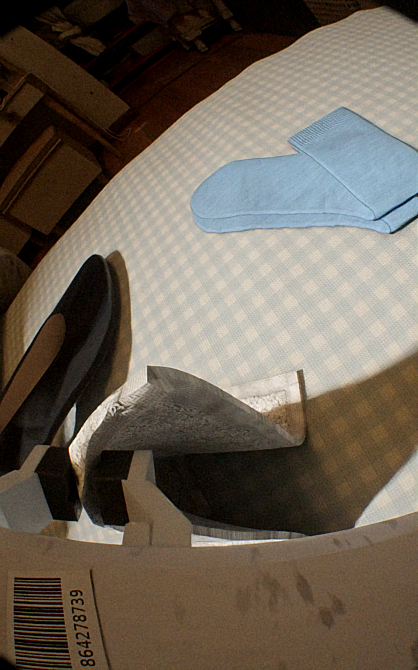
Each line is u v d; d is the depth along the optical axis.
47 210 1.388
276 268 0.229
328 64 0.269
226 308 0.244
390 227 0.185
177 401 0.104
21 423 0.226
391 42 0.230
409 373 0.167
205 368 0.240
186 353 0.252
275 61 0.317
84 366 0.268
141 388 0.078
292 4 0.919
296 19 1.003
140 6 1.216
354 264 0.201
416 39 0.211
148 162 0.369
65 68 1.237
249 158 0.275
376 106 0.221
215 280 0.257
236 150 0.287
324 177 0.224
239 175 0.266
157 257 0.301
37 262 1.735
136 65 1.900
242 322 0.233
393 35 0.231
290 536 0.135
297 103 0.272
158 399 0.082
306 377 0.198
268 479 0.193
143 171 0.366
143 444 0.144
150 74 1.956
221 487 0.208
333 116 0.237
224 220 0.265
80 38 1.185
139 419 0.104
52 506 0.083
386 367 0.175
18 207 1.292
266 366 0.215
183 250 0.286
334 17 0.826
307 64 0.287
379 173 0.197
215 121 0.324
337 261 0.208
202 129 0.335
